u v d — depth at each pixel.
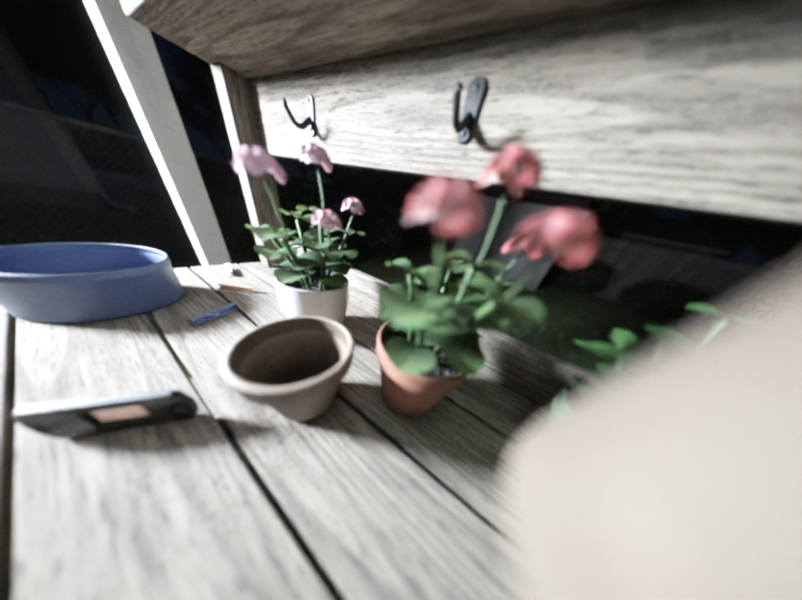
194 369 0.234
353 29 0.212
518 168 0.106
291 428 0.199
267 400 0.135
